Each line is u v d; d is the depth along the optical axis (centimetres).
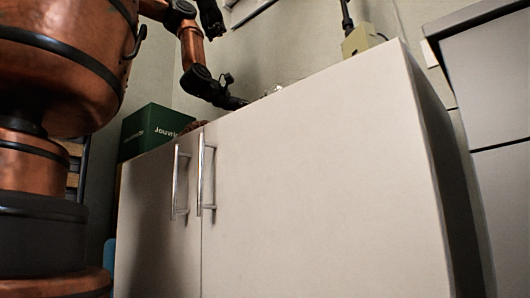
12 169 38.1
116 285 80.9
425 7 77.5
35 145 41.6
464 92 33.1
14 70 37.5
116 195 123.8
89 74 45.2
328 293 38.4
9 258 32.2
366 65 41.5
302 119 47.4
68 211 41.6
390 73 38.8
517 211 27.3
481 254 58.3
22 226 34.4
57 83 41.9
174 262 63.4
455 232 37.5
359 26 49.7
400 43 38.7
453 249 34.0
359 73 42.0
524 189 27.2
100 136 130.4
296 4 112.8
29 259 34.3
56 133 58.3
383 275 34.2
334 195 40.8
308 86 48.0
